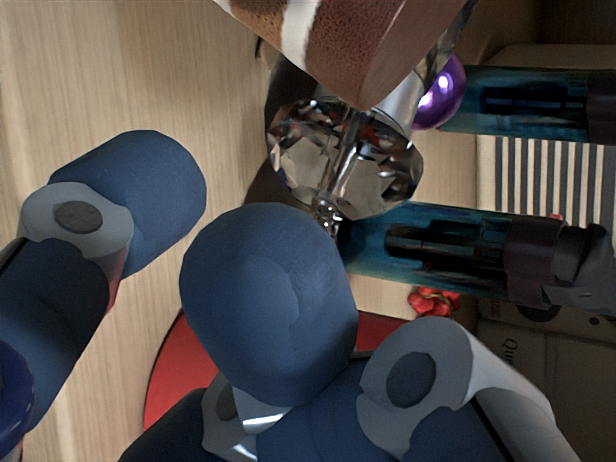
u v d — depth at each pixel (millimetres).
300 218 108
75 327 122
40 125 245
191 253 107
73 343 121
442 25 294
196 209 150
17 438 106
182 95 297
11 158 243
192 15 296
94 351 277
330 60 248
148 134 149
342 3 233
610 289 353
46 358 115
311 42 248
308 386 114
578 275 334
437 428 99
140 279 291
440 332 108
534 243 340
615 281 351
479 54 541
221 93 316
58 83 249
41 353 115
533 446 94
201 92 305
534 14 625
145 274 293
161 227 142
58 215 130
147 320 297
